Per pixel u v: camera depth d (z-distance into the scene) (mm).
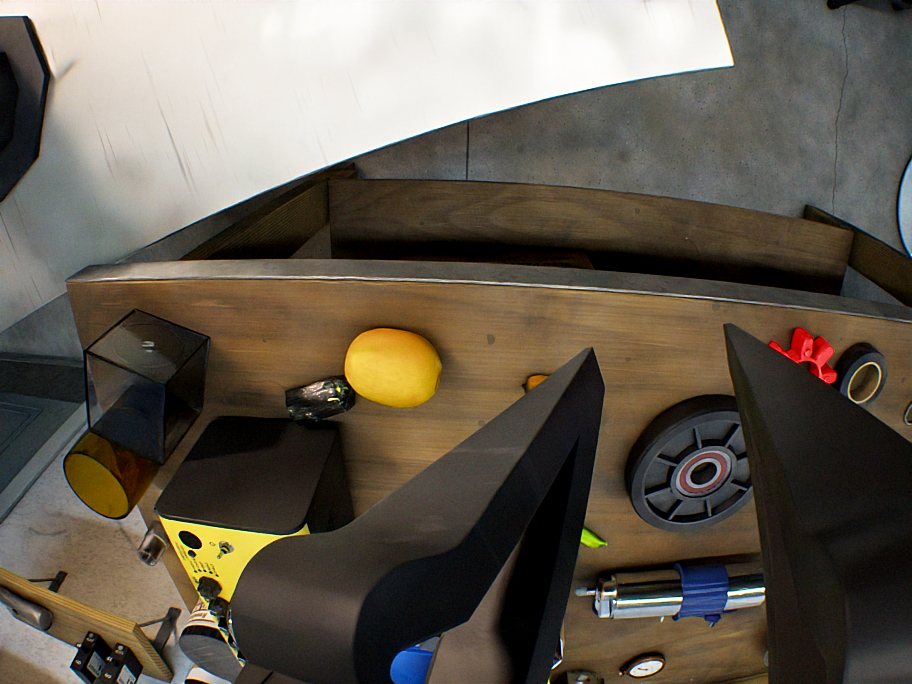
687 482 407
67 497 962
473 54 340
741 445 392
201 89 359
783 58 953
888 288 801
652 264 1008
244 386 418
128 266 406
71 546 841
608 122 1099
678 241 980
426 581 53
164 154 385
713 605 432
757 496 72
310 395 391
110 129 374
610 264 1017
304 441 396
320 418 401
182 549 335
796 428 53
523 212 984
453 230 1012
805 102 996
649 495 413
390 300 374
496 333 379
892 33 832
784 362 67
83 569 796
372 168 1196
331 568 51
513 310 370
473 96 355
